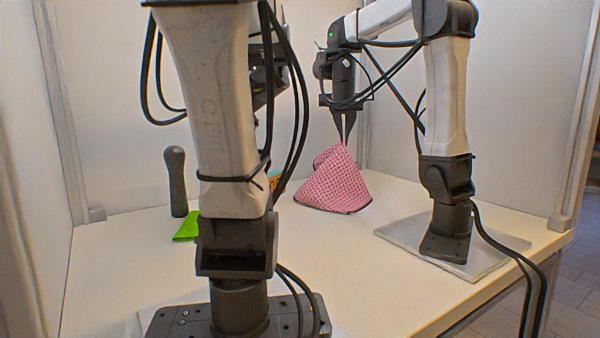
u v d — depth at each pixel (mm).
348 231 611
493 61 710
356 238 582
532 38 643
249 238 316
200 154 274
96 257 523
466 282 447
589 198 3372
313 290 432
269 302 378
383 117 1003
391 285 442
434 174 535
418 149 647
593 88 553
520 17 656
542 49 631
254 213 301
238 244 319
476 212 547
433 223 563
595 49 549
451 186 530
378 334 353
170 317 355
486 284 442
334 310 393
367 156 1076
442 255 484
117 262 507
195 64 232
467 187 563
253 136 302
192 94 246
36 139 402
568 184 606
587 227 2673
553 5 608
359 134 1063
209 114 252
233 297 310
